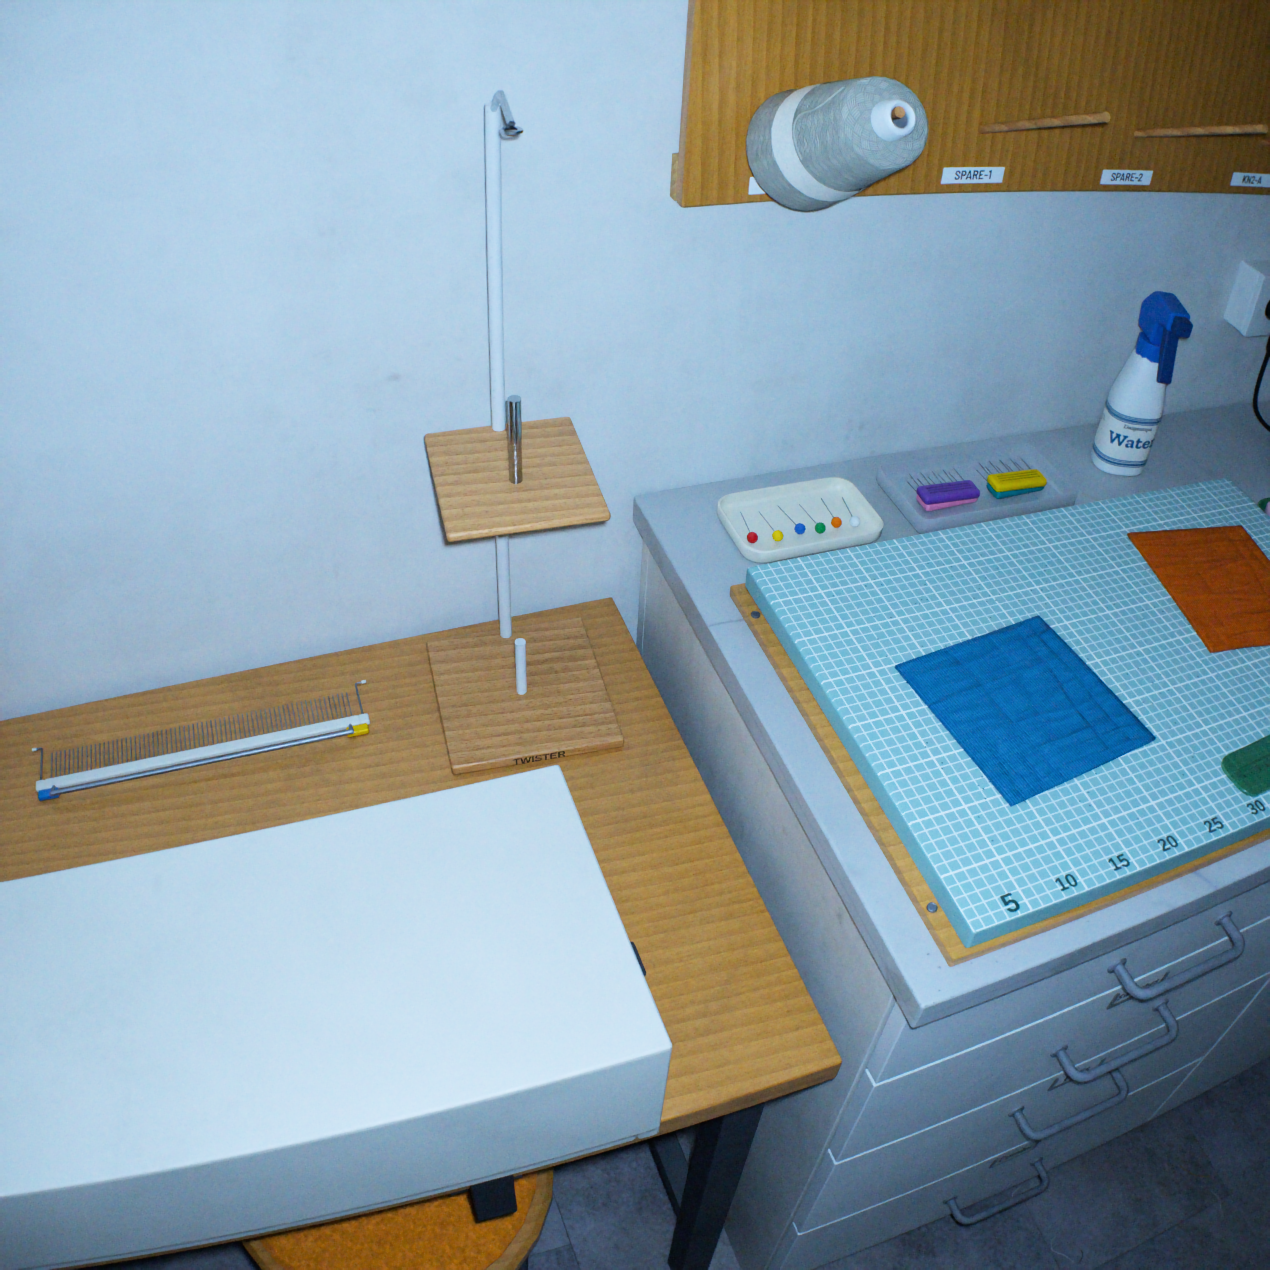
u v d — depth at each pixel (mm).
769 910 1040
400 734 1075
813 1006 884
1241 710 924
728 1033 865
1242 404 1388
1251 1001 1208
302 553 1076
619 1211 1448
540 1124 696
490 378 965
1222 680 950
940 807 839
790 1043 859
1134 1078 1214
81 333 856
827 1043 860
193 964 699
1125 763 876
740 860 987
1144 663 962
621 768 1058
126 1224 631
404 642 1165
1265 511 1193
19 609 1000
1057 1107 1161
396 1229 958
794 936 990
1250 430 1339
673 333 1055
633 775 1052
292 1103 635
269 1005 682
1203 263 1209
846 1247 1265
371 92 815
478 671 1123
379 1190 695
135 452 944
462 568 1155
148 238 827
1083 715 908
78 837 962
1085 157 1027
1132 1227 1420
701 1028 867
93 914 719
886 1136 994
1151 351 1137
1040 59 939
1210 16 953
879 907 813
